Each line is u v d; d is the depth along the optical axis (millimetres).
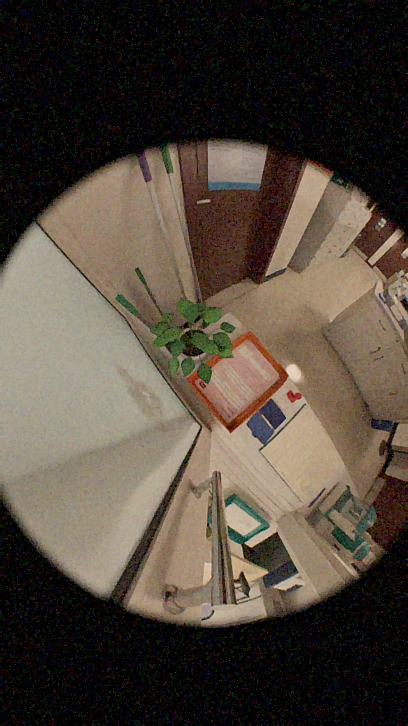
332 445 474
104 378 129
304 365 1245
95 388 104
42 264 59
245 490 451
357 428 1124
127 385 176
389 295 408
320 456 457
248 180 285
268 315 1334
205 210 451
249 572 301
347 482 432
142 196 185
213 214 498
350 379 1225
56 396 56
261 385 512
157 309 782
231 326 421
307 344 1285
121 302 302
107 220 198
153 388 281
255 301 1364
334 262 1657
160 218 274
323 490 426
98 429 79
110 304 386
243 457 476
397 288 886
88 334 141
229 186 318
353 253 1937
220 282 1234
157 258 502
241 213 550
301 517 375
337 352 1243
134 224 279
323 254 1161
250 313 1334
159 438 158
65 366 76
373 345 741
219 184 294
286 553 384
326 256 1216
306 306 1376
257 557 457
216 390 509
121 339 283
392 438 982
